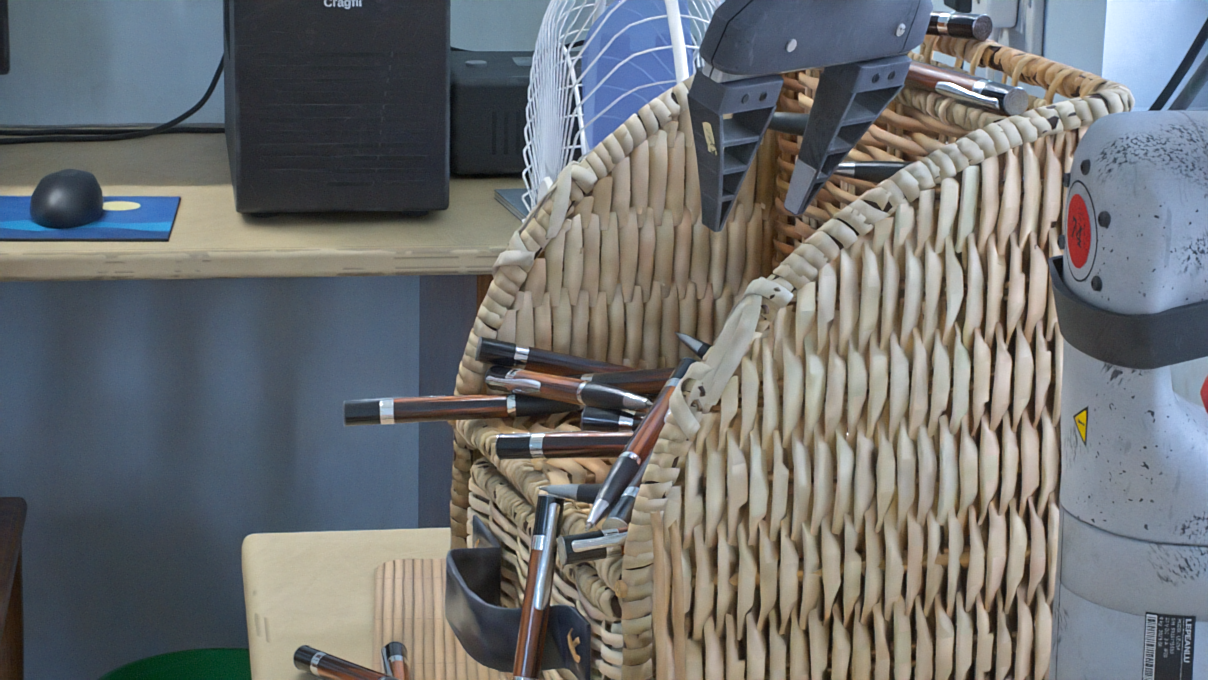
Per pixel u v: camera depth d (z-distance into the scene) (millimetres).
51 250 2264
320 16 2326
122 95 2846
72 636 2979
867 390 1203
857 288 1188
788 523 1203
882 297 1195
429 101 2357
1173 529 1069
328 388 2955
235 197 2367
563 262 1422
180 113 2860
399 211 2436
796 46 1148
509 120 2561
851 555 1210
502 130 2562
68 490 2939
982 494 1226
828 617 1216
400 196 2374
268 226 2367
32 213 2342
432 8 2338
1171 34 1842
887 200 1180
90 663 2989
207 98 2760
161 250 2274
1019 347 1217
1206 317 1044
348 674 1336
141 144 2708
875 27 1184
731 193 1188
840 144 1232
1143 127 1056
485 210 2447
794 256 1177
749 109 1154
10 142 2692
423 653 1405
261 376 2941
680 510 1182
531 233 1407
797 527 1202
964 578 1239
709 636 1198
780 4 1129
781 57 1144
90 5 2819
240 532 2978
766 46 1133
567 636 1252
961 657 1237
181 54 2845
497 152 2566
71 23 2821
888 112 1304
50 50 2824
